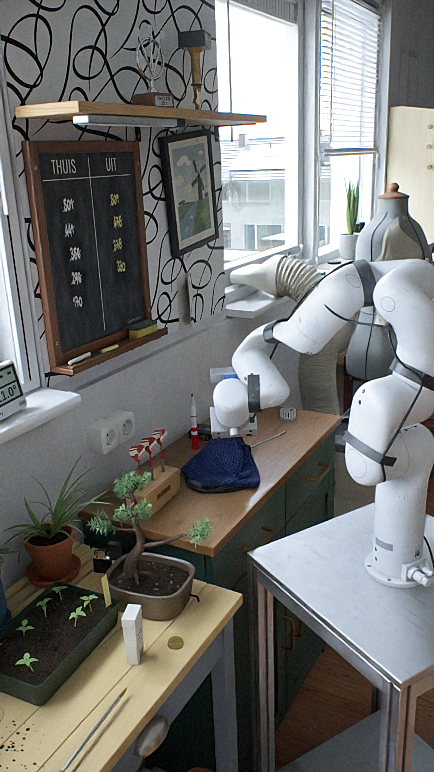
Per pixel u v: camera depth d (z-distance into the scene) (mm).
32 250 1308
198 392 1925
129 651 1092
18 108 1217
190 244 1787
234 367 1365
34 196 1270
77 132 1376
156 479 1481
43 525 1270
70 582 1326
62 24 1300
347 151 2833
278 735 1913
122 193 1514
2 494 1296
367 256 2296
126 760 1007
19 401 1257
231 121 1650
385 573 1284
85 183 1401
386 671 1065
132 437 1661
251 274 2135
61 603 1198
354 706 2002
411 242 2288
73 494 1487
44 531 1294
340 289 1149
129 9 1470
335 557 1367
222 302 2024
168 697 1099
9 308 1309
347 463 1205
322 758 1548
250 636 1463
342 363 2900
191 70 1597
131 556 1236
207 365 1952
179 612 1214
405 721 1088
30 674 1034
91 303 1469
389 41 3086
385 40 3093
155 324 1621
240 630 1544
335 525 1484
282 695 1846
